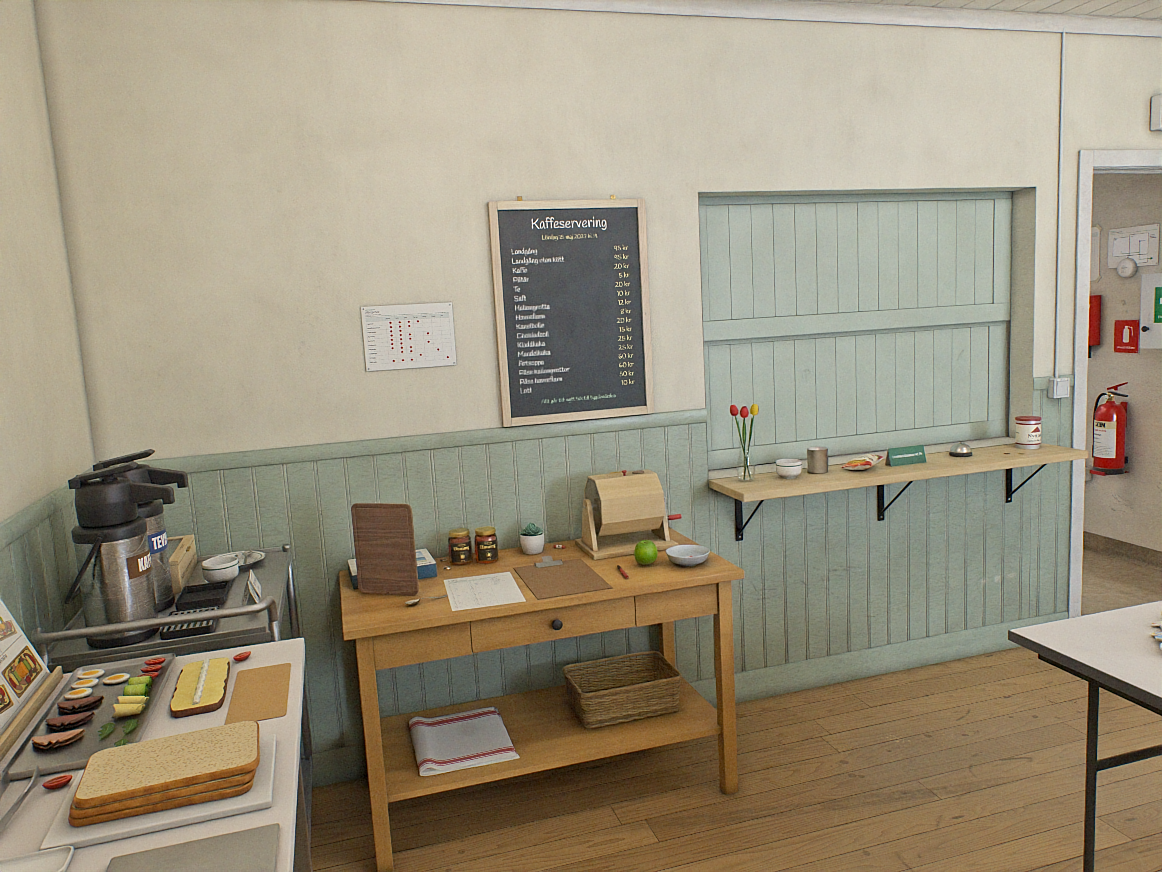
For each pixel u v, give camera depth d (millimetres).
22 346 2051
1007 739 2935
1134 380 4610
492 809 2691
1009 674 3427
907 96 3231
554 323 2928
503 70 2793
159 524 2135
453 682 2984
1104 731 2951
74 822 1116
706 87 2999
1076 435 3635
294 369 2715
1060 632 1990
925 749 2900
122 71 2484
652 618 2563
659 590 2514
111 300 2545
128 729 1405
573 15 2838
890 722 3096
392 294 2775
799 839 2455
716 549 3219
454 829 2597
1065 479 3661
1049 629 2011
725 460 3353
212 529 2698
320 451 2758
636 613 2546
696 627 3233
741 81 3034
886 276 3445
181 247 2582
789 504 3287
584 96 2879
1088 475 4915
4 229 2006
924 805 2584
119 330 2560
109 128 2492
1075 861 2295
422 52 2715
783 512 3283
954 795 2626
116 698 1535
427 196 2771
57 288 2369
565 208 2884
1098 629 1995
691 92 2985
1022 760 2799
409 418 2837
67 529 2248
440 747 2643
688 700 2881
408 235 2768
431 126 2749
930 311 3519
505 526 2972
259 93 2594
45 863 1059
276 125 2618
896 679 3439
